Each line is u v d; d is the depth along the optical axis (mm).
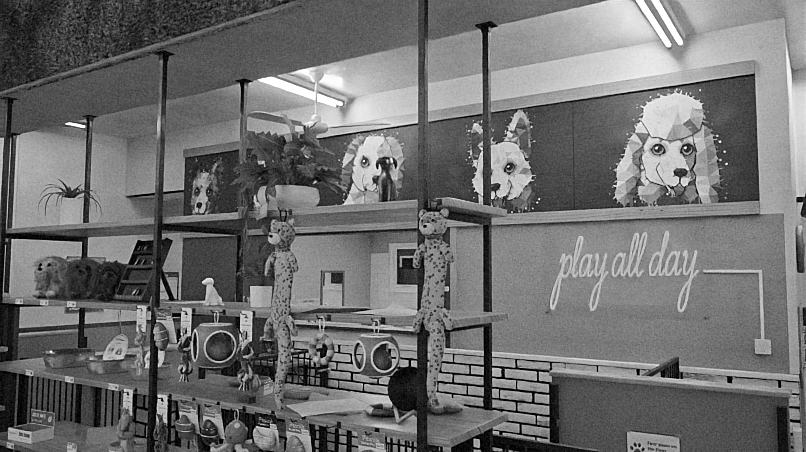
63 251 6898
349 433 2840
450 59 4717
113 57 2896
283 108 6136
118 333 7404
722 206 4022
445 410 2263
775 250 3874
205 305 2761
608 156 4454
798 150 4872
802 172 4848
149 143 7340
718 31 4125
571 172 4592
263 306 2618
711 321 4040
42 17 3326
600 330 4415
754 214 3947
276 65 2958
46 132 6790
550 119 4704
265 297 2623
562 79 4680
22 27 3389
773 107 3928
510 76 4909
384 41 2647
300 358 5853
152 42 2804
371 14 2372
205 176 6762
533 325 4682
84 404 3886
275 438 2271
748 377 3871
